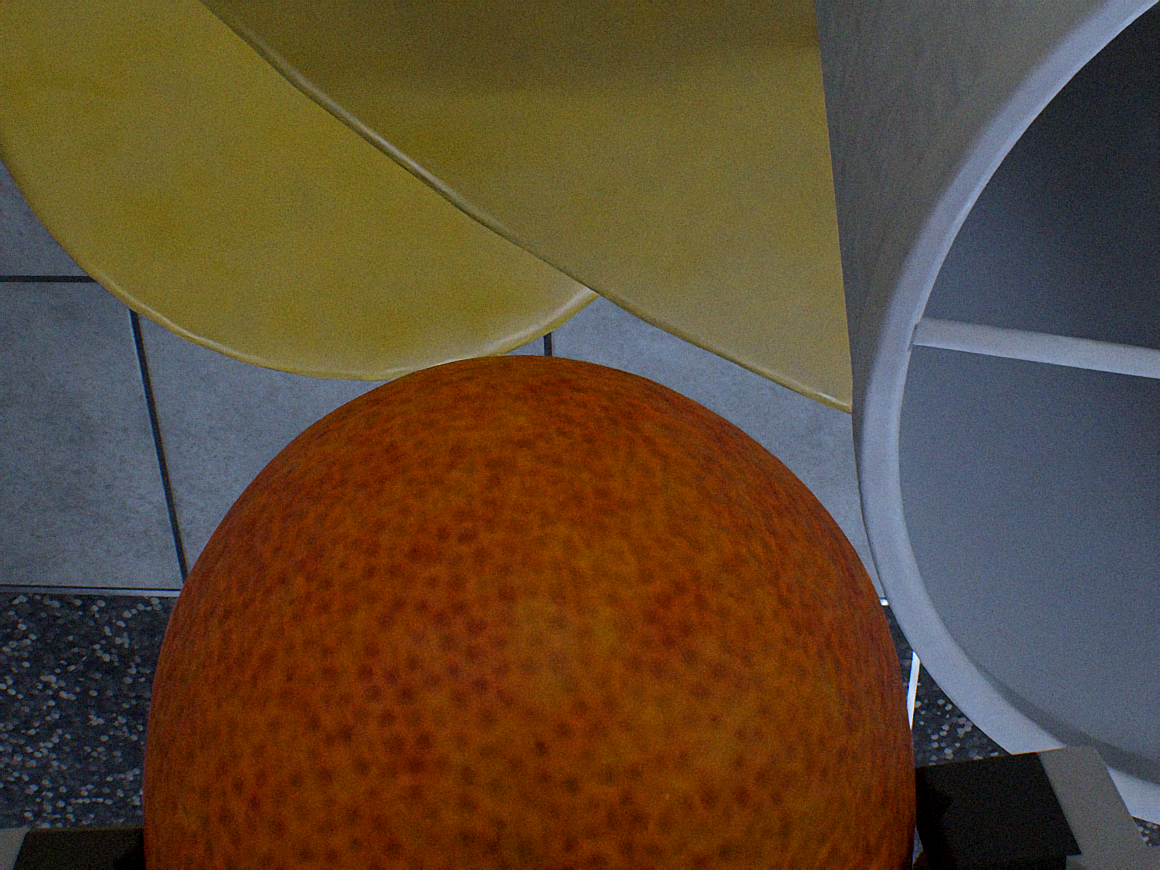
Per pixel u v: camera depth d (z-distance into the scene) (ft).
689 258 1.550
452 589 0.441
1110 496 1.019
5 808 5.878
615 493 0.462
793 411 4.912
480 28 1.431
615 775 0.428
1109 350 0.711
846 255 0.800
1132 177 1.250
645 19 1.426
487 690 0.429
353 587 0.448
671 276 1.560
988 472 0.970
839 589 0.491
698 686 0.439
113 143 2.691
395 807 0.426
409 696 0.431
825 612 0.477
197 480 5.067
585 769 0.427
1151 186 1.244
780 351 1.603
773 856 0.444
